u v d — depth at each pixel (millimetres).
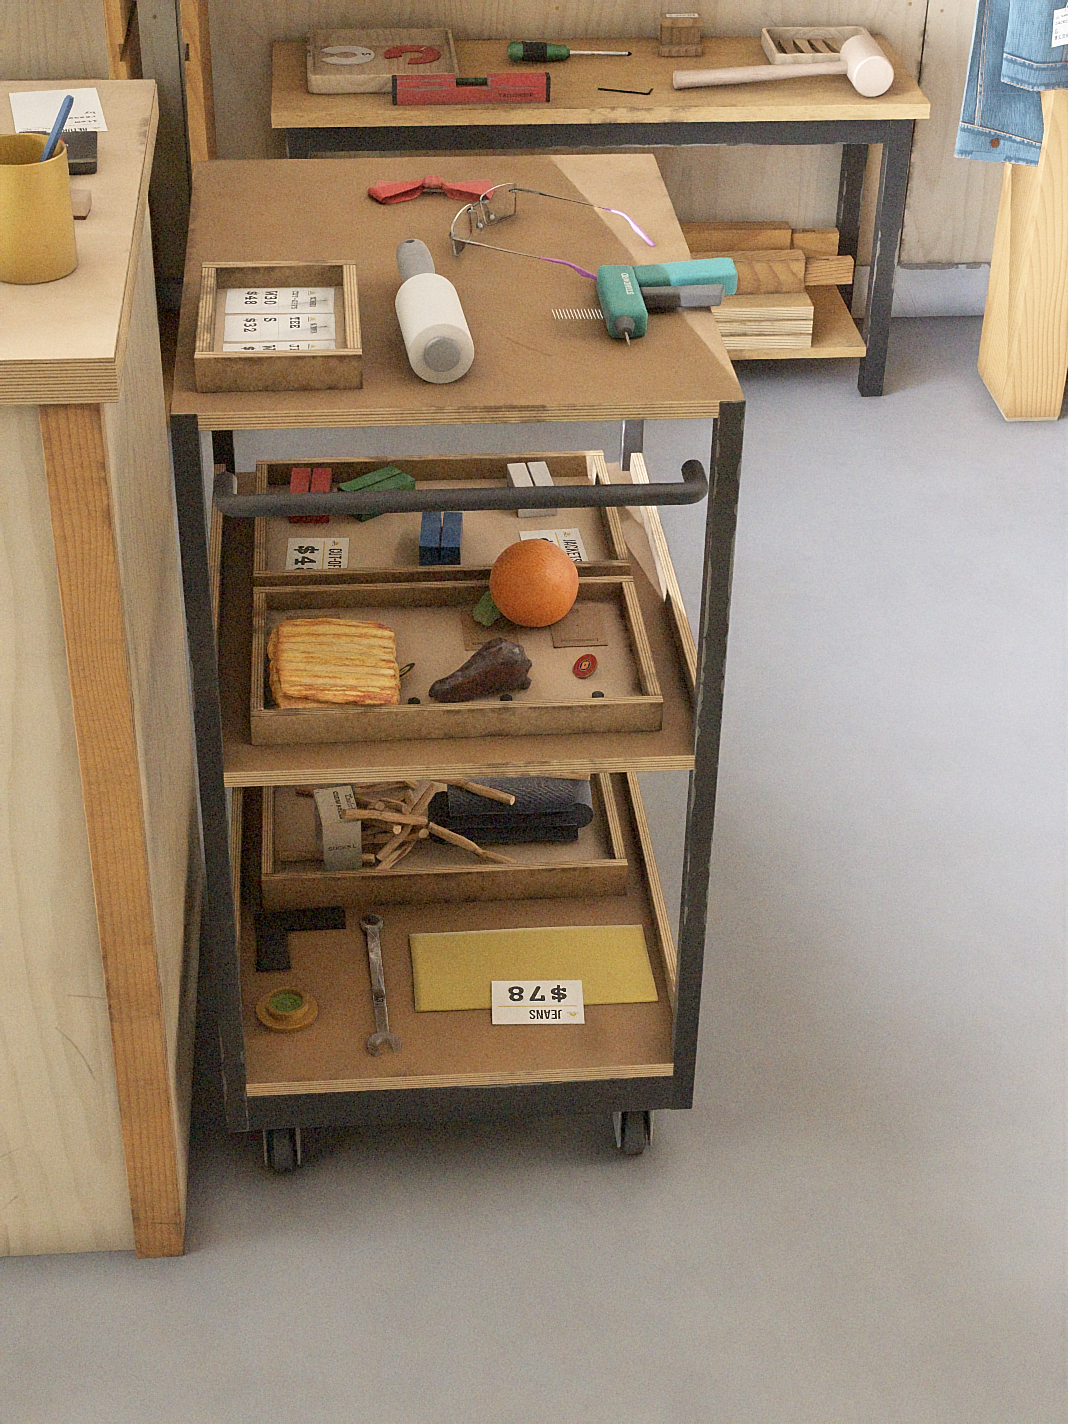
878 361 3720
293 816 2477
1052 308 3578
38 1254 2172
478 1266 2171
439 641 2102
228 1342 2089
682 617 2124
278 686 1988
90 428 1683
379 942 2311
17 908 1939
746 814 2783
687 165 3843
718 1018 2471
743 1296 2145
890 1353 2092
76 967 1981
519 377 1814
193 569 1828
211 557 2201
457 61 3591
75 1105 2070
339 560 2220
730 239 3785
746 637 3123
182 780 2383
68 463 1697
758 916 2618
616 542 2213
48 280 1752
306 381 1783
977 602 3211
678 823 2765
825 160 3860
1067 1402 2049
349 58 3568
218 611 2119
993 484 3506
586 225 2082
